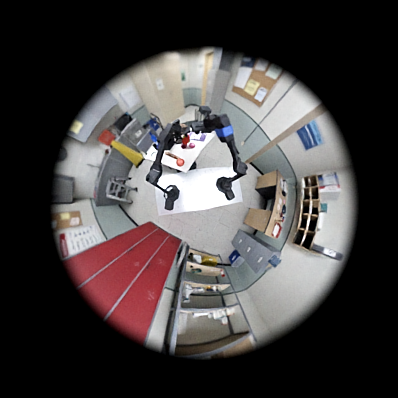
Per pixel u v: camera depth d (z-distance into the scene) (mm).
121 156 591
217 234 1421
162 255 654
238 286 634
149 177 301
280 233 718
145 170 1218
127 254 285
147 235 808
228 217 1428
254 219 1119
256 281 507
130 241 454
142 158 1065
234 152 249
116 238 293
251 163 1387
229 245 1462
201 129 197
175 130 215
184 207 761
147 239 733
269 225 732
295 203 544
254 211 1213
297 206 486
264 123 297
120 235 376
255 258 595
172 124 161
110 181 428
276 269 368
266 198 1436
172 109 676
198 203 773
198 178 764
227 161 1389
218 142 1354
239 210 1446
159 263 500
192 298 333
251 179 1458
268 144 520
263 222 834
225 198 797
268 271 474
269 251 478
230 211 1427
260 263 482
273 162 834
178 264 870
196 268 879
